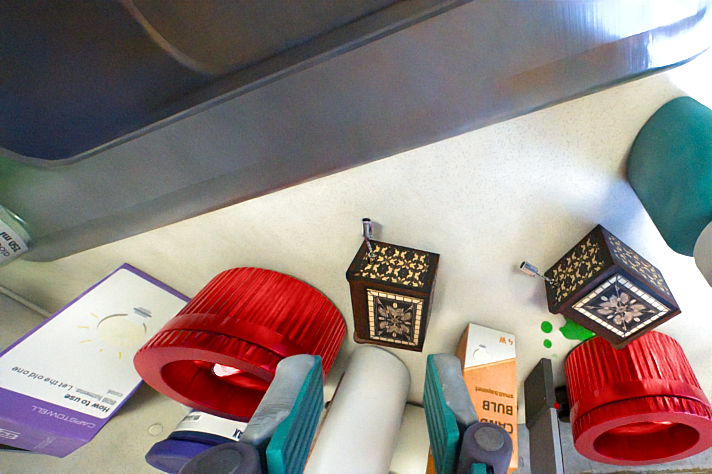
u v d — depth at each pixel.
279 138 0.171
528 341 0.291
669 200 0.128
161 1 0.255
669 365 0.242
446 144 0.172
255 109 0.161
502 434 0.094
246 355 0.193
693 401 0.223
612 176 0.180
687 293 0.241
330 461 0.228
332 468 0.226
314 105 0.159
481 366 0.248
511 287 0.244
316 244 0.223
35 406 0.185
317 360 0.114
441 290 0.249
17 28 0.203
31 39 0.208
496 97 0.152
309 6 0.253
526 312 0.263
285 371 0.105
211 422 0.273
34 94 0.205
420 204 0.198
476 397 0.228
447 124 0.161
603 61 0.140
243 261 0.237
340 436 0.241
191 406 0.241
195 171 0.186
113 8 0.249
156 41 0.271
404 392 0.316
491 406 0.228
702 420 0.221
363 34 0.147
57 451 0.211
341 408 0.256
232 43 0.272
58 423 0.189
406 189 0.191
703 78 0.146
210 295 0.215
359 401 0.263
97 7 0.240
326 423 0.251
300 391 0.098
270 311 0.218
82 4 0.232
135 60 0.256
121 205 0.204
